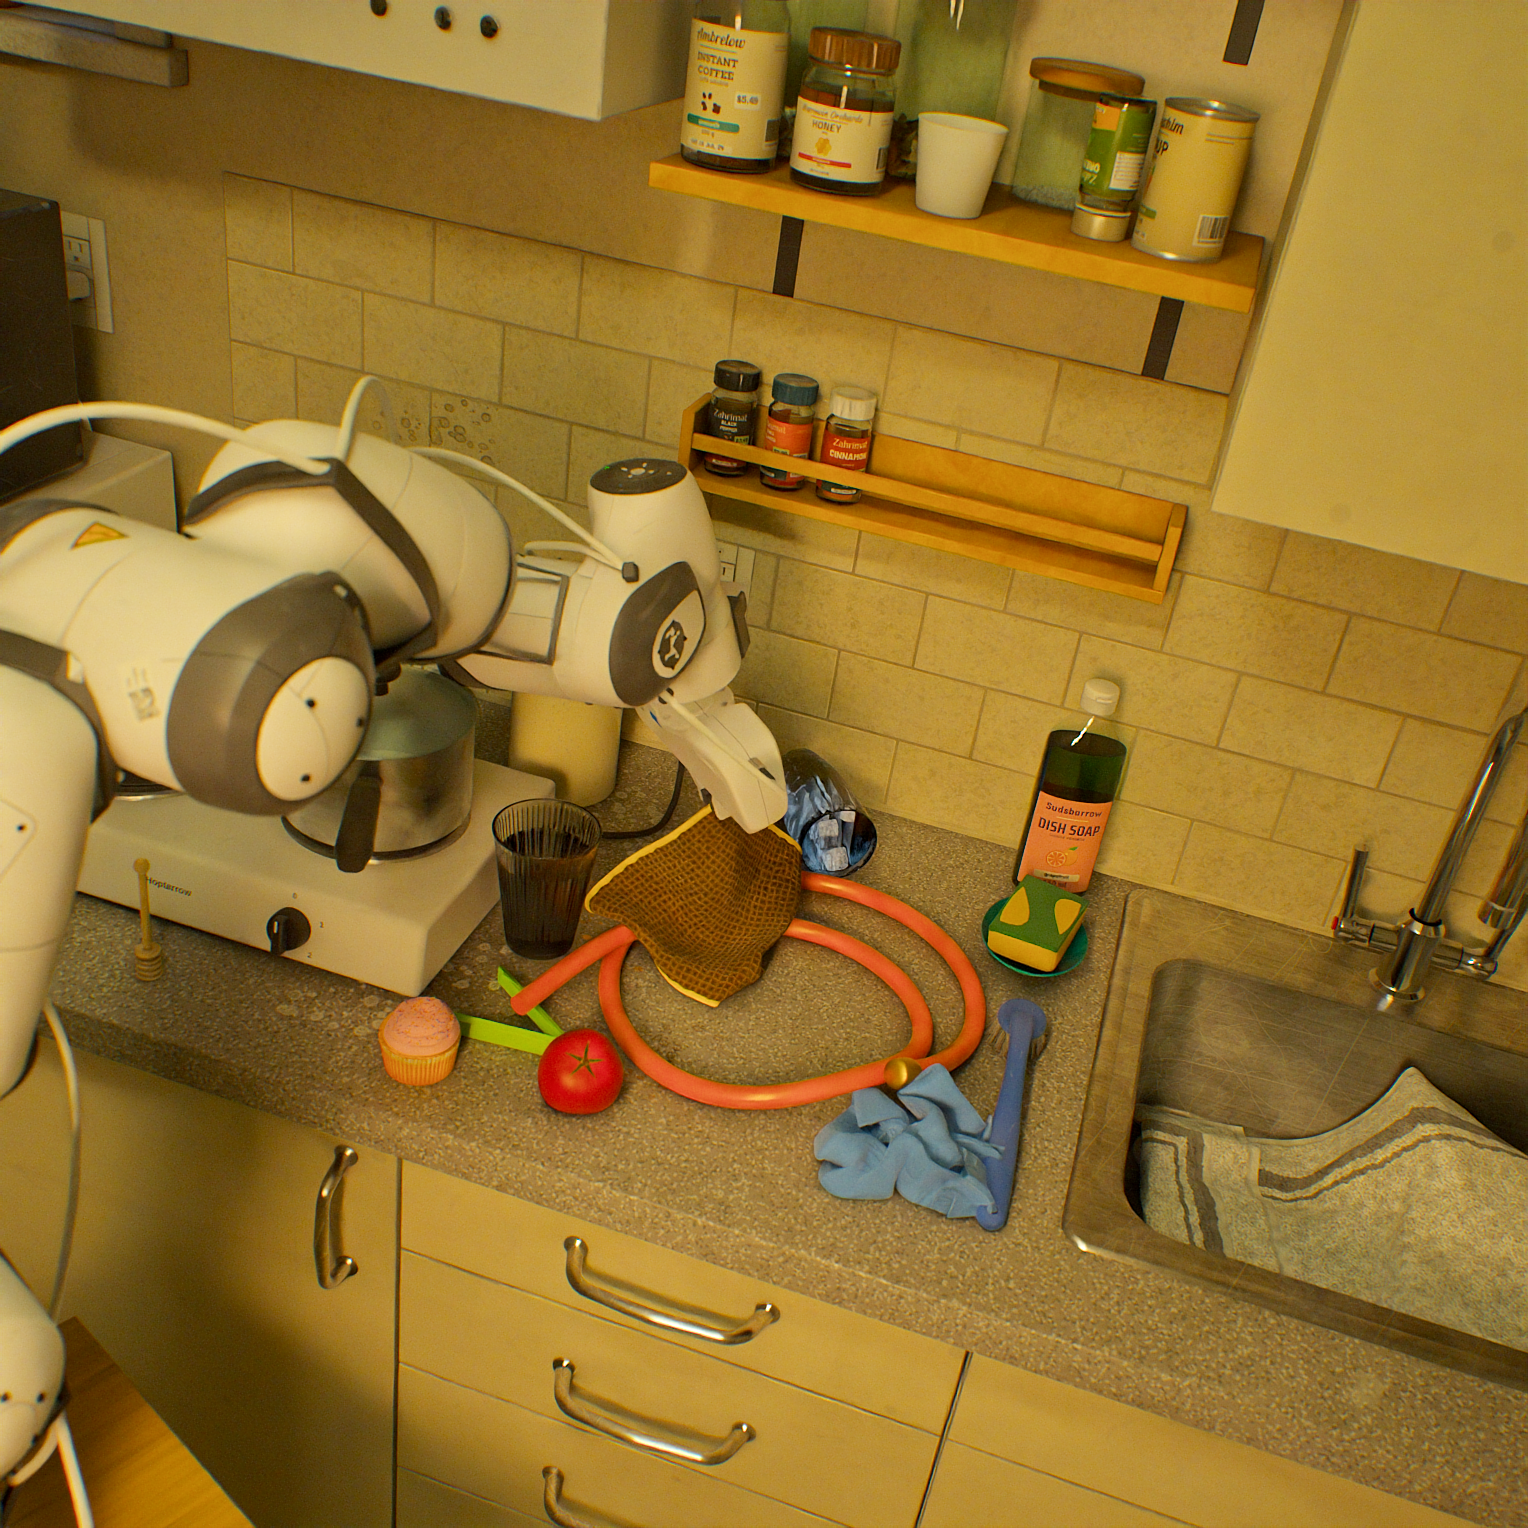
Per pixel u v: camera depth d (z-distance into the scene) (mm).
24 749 646
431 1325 1339
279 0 1127
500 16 1088
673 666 1081
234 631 678
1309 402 1034
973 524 1455
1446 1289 1312
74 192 1587
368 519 757
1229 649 1456
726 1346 1243
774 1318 1205
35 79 1541
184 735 676
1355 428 1034
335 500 754
